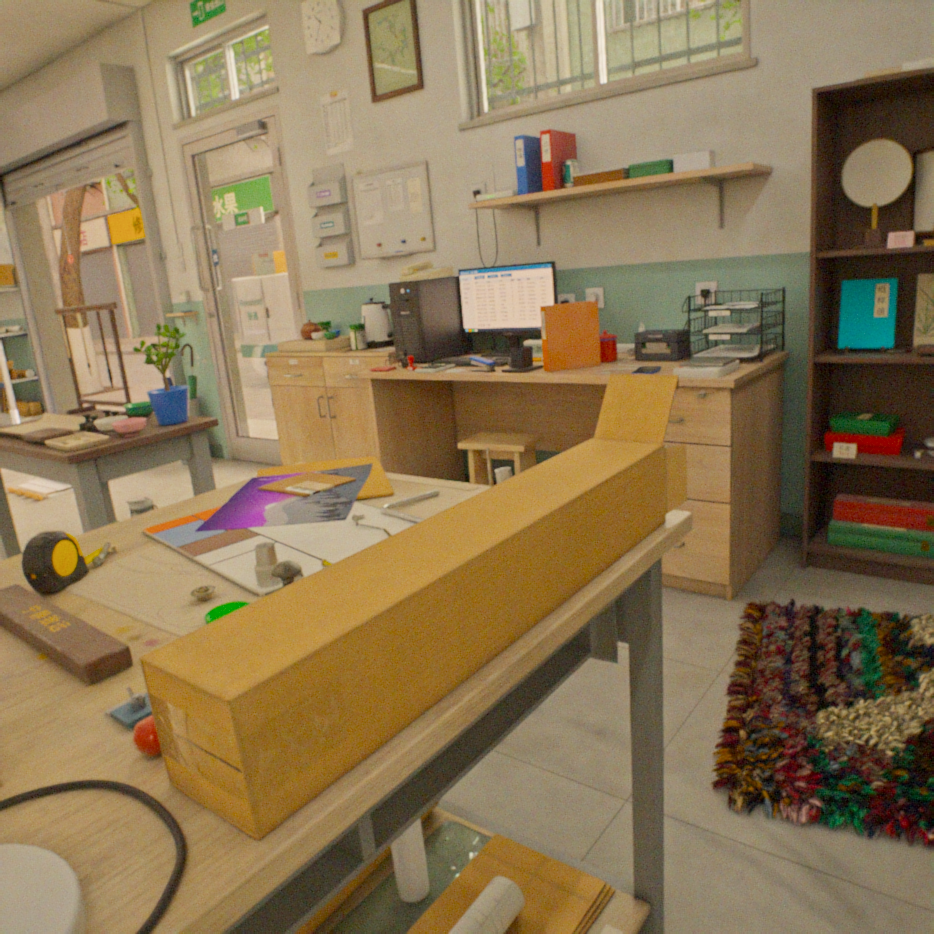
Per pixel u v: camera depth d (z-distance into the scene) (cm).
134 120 474.7
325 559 85.4
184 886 41.0
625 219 299.5
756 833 145.3
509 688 62.4
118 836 45.3
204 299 486.2
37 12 435.3
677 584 256.7
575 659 94.5
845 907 126.0
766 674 197.0
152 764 52.3
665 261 294.1
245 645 47.7
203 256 475.4
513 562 63.8
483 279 326.9
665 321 300.6
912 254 240.8
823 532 271.1
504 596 63.2
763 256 271.0
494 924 97.7
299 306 430.6
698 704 189.9
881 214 243.3
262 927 58.1
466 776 171.0
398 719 53.5
